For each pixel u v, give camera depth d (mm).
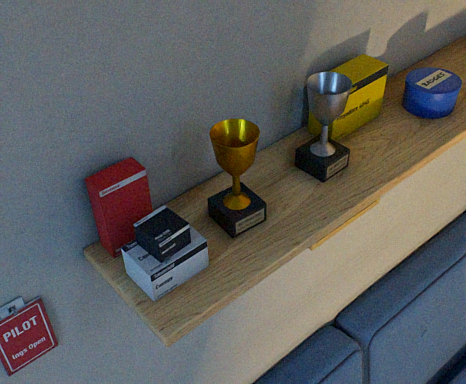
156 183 830
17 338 791
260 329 1289
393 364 1604
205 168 887
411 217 1571
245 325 1232
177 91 770
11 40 588
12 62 599
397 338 1560
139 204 756
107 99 700
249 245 790
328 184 885
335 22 926
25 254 734
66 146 694
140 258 709
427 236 1734
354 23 962
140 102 736
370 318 1513
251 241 796
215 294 727
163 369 1094
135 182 731
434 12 1117
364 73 939
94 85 678
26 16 586
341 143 964
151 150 791
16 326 778
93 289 851
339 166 896
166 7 693
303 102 975
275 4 814
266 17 815
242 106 874
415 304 1565
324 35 924
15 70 606
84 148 713
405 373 1682
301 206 848
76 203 748
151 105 751
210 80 801
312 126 977
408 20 1069
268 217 832
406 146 953
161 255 693
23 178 676
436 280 1609
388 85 1101
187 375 1167
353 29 968
